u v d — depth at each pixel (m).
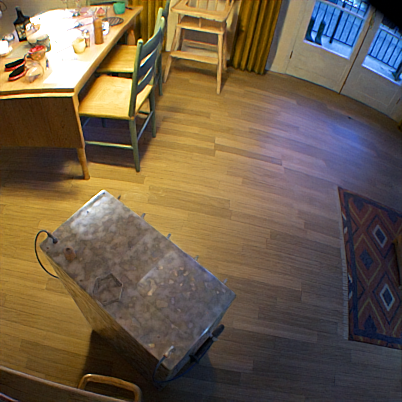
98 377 0.476
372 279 1.683
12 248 1.701
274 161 1.980
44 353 1.502
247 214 1.808
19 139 1.457
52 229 1.745
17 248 1.701
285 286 1.654
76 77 1.178
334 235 1.786
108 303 0.715
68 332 1.543
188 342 0.697
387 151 2.162
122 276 0.747
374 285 1.669
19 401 0.340
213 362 1.508
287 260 1.710
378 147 2.166
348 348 1.536
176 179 1.884
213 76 2.355
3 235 1.731
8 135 1.430
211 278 0.750
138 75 1.222
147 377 1.312
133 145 1.677
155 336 0.700
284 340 1.550
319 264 1.709
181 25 1.795
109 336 1.155
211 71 2.389
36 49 1.243
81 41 1.240
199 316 0.717
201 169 1.921
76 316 1.573
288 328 1.573
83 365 1.489
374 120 2.333
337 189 1.923
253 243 1.740
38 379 0.356
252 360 1.513
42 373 1.467
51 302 1.595
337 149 2.087
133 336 0.700
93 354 1.509
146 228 0.793
